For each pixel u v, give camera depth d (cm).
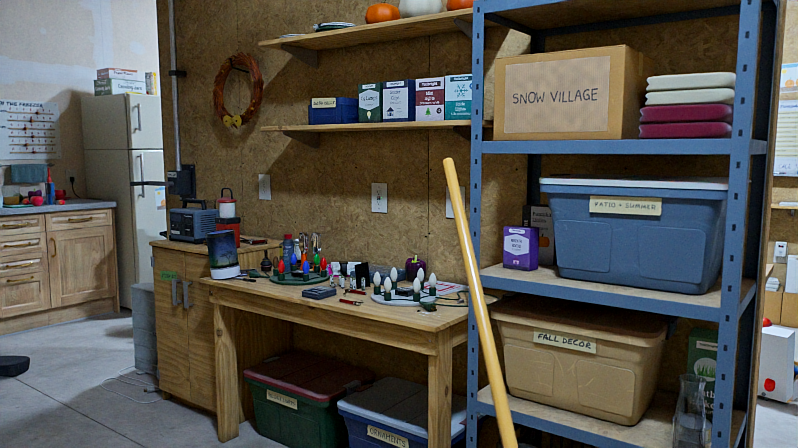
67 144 498.9
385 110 243.3
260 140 313.7
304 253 273.1
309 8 284.1
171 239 307.1
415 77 252.2
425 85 232.8
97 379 344.6
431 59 246.7
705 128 153.4
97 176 495.5
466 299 223.0
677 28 191.1
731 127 155.9
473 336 193.6
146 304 344.8
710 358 176.7
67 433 278.8
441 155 248.4
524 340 190.7
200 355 289.5
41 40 477.1
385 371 278.0
